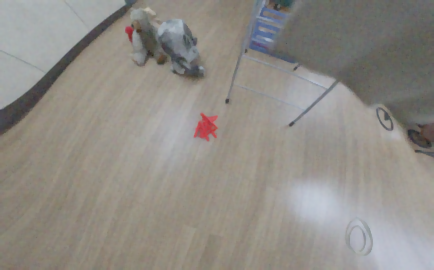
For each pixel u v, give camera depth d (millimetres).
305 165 658
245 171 632
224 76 845
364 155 700
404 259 491
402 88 114
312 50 142
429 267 491
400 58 101
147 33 731
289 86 854
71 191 528
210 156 649
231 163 643
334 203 587
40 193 501
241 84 829
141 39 757
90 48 915
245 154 663
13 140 589
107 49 907
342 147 711
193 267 465
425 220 564
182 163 628
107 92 753
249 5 1297
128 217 520
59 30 657
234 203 576
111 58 867
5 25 512
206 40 978
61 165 567
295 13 113
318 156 681
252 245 511
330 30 110
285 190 607
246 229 536
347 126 772
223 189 596
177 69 756
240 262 482
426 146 768
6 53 535
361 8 80
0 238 433
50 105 696
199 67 750
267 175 630
